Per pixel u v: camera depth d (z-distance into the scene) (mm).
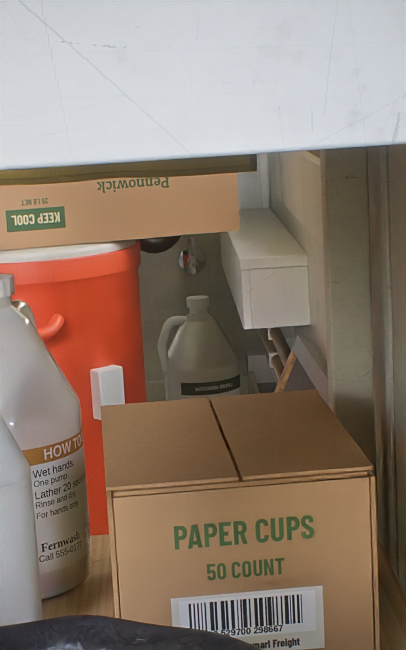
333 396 1520
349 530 1165
